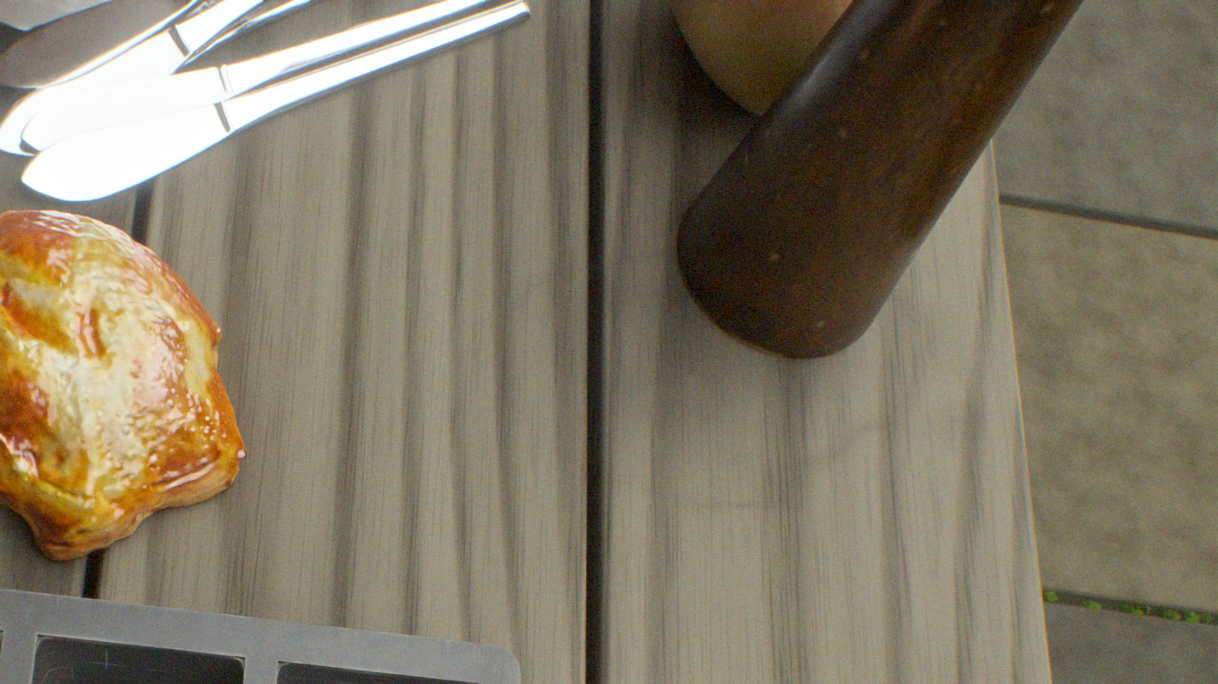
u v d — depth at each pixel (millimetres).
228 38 448
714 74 451
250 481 402
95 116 428
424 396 419
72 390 367
